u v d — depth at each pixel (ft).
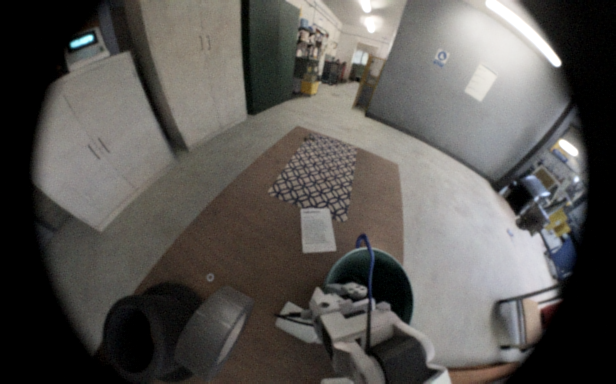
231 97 4.866
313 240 1.054
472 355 1.128
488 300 1.976
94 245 1.512
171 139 4.404
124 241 1.920
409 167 5.673
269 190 1.303
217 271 0.781
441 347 1.458
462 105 5.666
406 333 0.198
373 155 2.032
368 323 0.246
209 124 4.537
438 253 3.026
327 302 0.394
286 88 8.058
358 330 0.237
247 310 0.544
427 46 4.758
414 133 8.307
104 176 1.743
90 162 1.369
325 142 2.030
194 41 2.501
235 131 5.448
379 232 1.175
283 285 0.809
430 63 5.258
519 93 3.160
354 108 10.151
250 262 0.871
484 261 2.848
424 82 6.083
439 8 3.146
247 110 6.567
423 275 2.608
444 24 3.571
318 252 0.997
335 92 13.233
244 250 0.917
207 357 0.256
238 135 5.266
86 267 1.136
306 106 8.583
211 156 4.242
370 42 14.348
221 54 3.475
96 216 1.645
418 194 4.544
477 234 3.608
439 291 2.325
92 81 0.893
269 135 5.531
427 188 4.892
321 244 1.040
